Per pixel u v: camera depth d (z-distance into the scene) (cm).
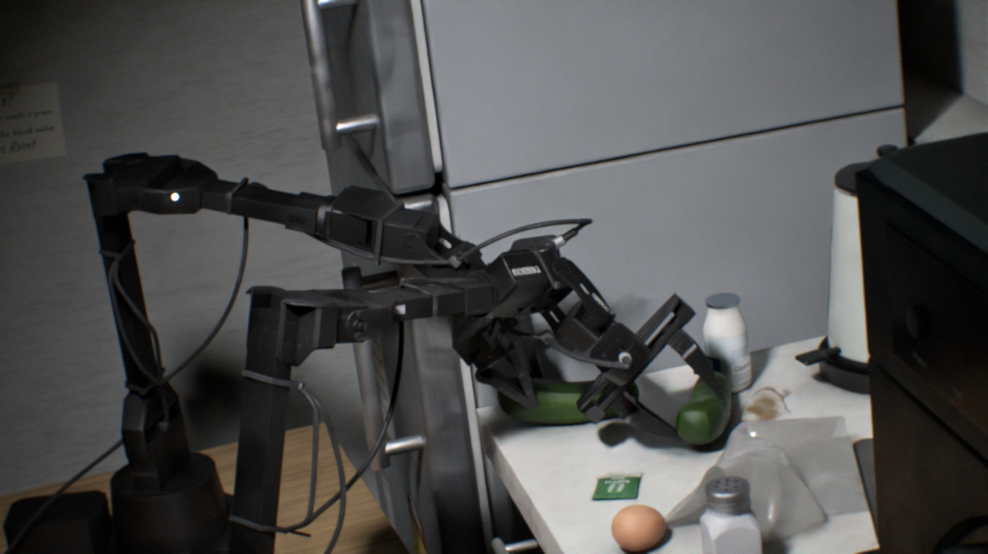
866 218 116.3
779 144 242.1
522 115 234.3
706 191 241.9
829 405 225.7
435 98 232.4
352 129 233.8
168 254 307.0
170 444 243.0
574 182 238.0
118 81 297.9
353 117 251.9
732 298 230.1
